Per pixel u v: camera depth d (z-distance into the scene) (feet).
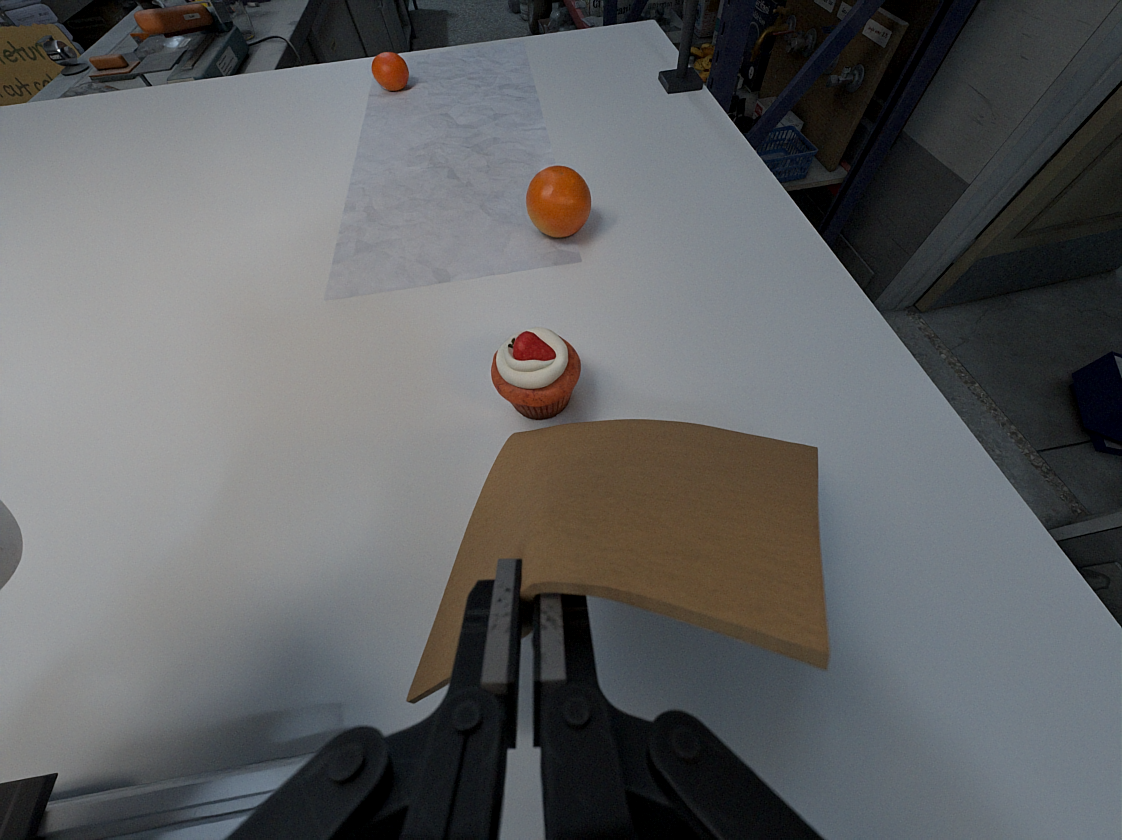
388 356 1.329
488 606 0.327
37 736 0.848
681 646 0.866
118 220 1.832
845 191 4.361
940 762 0.750
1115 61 2.922
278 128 2.210
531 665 0.864
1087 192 3.817
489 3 11.885
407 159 1.964
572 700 0.240
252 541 1.037
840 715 0.793
